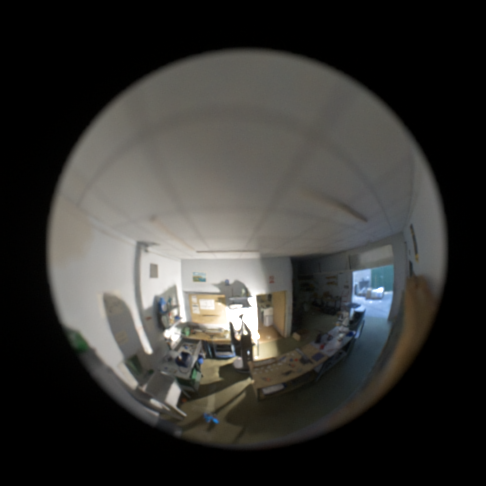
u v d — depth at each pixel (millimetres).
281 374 710
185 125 120
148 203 441
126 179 186
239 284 2985
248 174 410
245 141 238
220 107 88
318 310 4363
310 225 981
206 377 946
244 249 1961
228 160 323
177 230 930
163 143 150
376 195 274
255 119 144
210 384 743
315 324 3079
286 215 802
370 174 173
